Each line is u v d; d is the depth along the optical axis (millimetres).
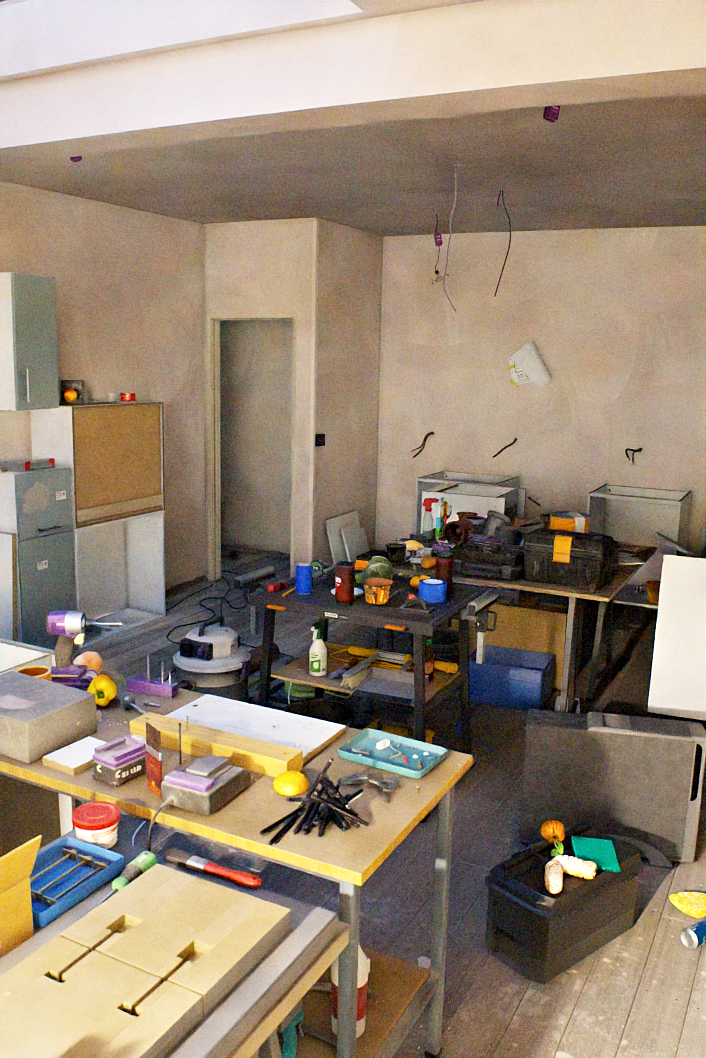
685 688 4057
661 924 2831
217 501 6944
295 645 5530
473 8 2318
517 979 2567
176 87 2763
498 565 4078
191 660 4053
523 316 6638
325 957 1511
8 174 4748
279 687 4780
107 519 5461
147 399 6208
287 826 1775
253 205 5682
